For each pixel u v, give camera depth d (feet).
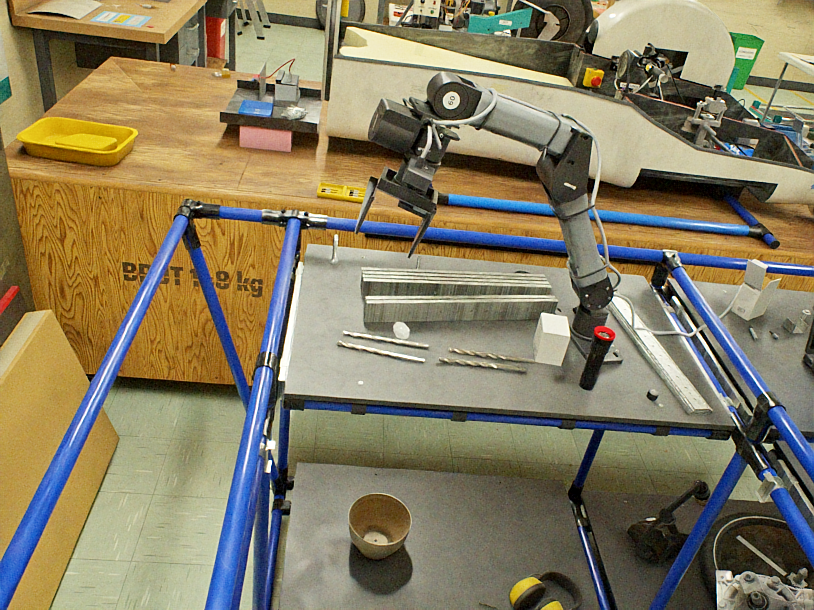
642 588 5.994
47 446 5.901
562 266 6.926
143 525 6.446
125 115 7.585
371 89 6.787
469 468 7.583
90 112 7.525
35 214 6.389
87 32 9.351
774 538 6.514
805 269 5.408
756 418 3.985
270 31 21.915
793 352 4.850
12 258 6.164
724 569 6.145
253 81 7.988
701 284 5.499
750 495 7.808
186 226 4.762
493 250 6.793
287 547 5.865
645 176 7.447
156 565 6.127
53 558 5.757
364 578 5.718
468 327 4.576
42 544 5.637
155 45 9.635
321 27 22.929
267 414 3.725
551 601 5.469
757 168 6.892
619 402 4.137
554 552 6.186
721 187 7.743
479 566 5.961
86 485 6.420
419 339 4.394
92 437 6.648
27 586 5.374
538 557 6.119
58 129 6.889
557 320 4.366
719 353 4.716
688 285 4.926
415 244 3.834
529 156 7.086
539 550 6.182
